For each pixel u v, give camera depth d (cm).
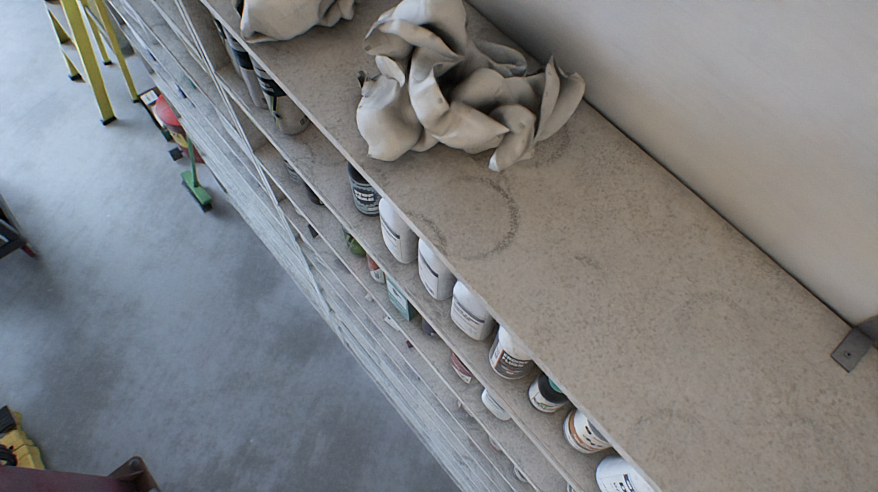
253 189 184.5
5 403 281.1
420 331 114.8
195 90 169.5
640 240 64.7
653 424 55.7
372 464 275.1
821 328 60.8
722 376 58.1
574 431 75.2
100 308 304.7
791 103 51.8
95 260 316.9
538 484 102.8
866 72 45.0
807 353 59.5
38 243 320.3
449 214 65.4
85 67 323.0
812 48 47.3
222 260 319.7
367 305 143.0
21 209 329.5
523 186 67.4
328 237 123.4
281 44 76.0
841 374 58.6
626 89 67.4
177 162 347.4
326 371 294.2
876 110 46.1
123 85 372.5
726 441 55.2
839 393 57.7
